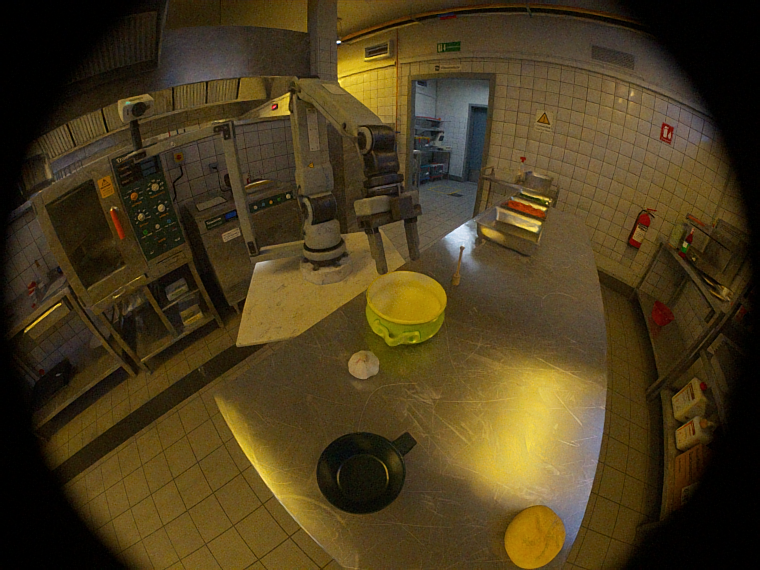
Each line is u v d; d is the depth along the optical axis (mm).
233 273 1494
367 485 236
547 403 310
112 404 881
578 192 1887
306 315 597
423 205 3913
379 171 340
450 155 5604
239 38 1150
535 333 442
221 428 984
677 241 1025
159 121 2493
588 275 634
